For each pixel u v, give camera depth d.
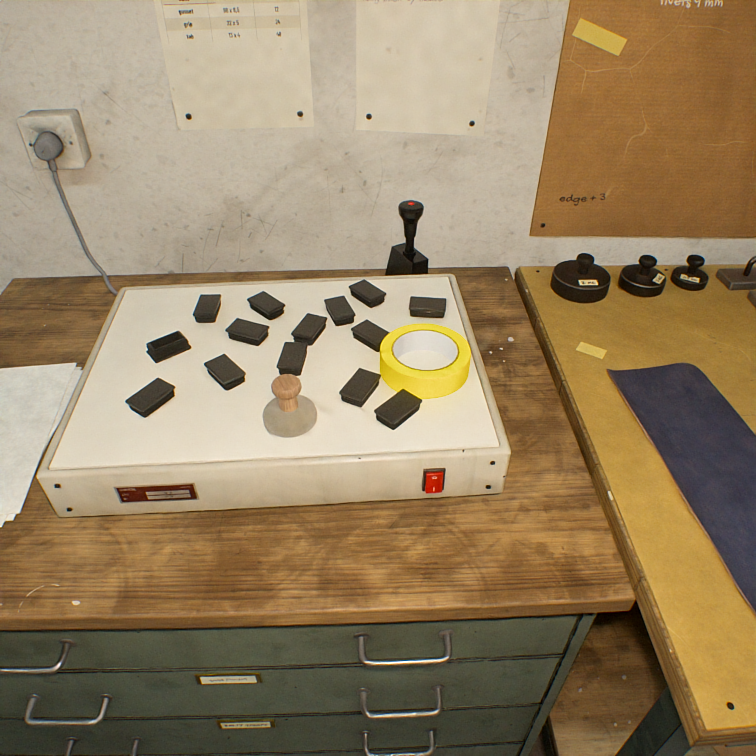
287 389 0.641
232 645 0.692
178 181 0.993
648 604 0.608
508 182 1.017
